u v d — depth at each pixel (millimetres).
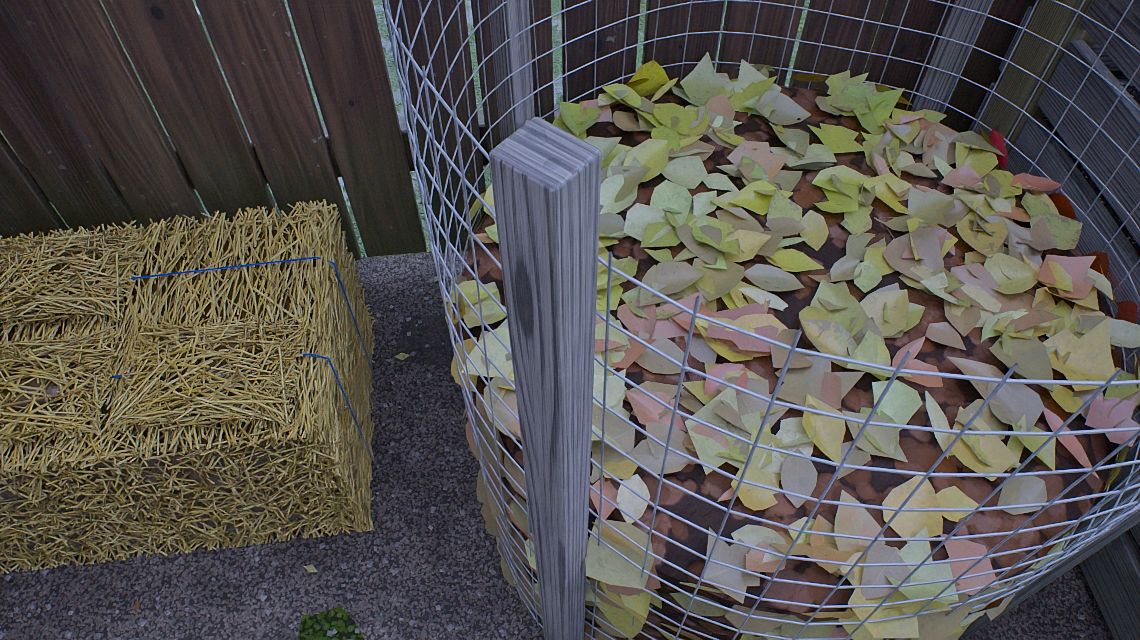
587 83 1289
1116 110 1057
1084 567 1199
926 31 1269
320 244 1217
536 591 1046
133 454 996
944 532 739
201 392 1011
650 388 836
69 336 1124
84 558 1250
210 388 1002
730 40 1248
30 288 1135
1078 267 918
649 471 553
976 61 1328
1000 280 917
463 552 1264
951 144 1061
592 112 1098
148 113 1242
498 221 380
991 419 807
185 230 1243
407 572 1245
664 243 947
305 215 1264
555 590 787
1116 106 1056
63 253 1178
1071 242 949
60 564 1235
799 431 798
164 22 1122
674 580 746
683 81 1135
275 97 1246
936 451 790
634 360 839
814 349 864
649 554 719
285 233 1253
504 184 355
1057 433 404
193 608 1211
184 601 1217
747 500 747
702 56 1267
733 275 917
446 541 1275
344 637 1184
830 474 776
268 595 1224
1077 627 1174
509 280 413
